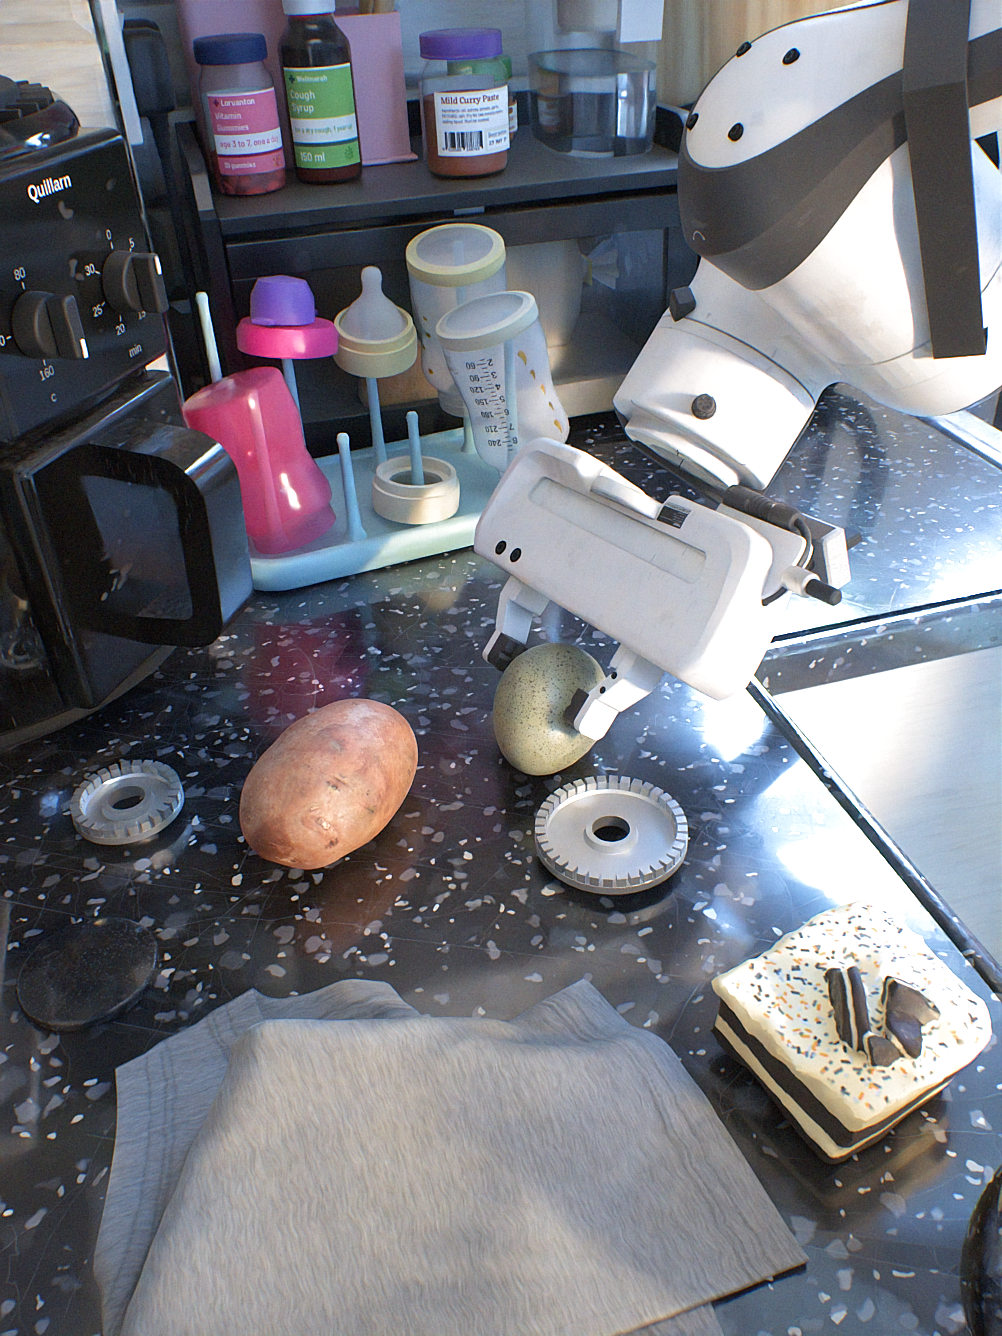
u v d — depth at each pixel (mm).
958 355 452
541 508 608
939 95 368
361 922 513
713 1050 450
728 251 430
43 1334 371
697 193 432
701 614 500
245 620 731
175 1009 478
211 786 596
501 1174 394
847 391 1004
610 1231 386
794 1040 405
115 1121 435
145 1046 463
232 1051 421
